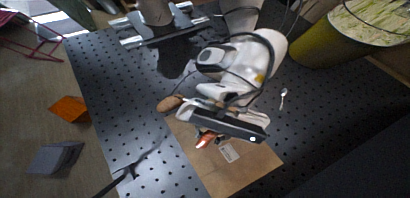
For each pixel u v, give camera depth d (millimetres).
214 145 369
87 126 1069
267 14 629
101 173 934
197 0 1132
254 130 148
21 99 1151
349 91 460
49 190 884
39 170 803
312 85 466
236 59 174
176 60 497
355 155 355
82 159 968
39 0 1732
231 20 256
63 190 887
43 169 806
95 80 451
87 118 1006
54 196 872
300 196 308
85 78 454
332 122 411
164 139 376
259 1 213
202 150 363
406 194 226
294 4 763
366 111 430
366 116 422
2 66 1290
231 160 354
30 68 1289
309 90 457
